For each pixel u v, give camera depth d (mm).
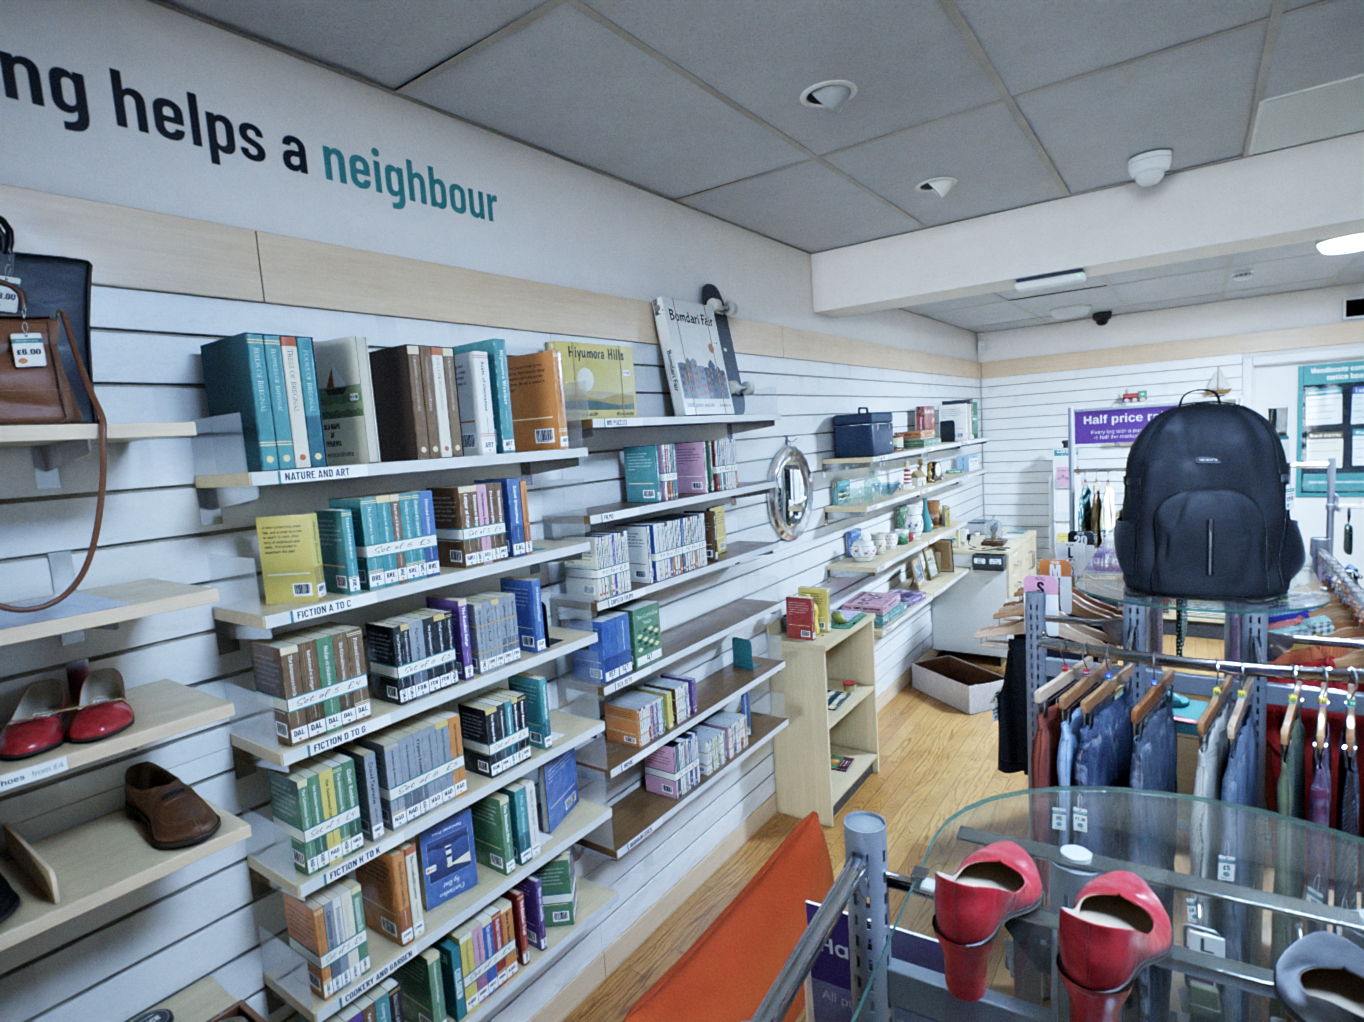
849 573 3862
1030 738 2165
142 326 1367
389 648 1588
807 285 3738
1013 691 2359
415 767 1618
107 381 1324
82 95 1305
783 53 1736
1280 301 5378
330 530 1508
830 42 1701
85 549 1309
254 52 1543
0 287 1135
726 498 3073
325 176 1670
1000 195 2983
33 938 1244
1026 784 3553
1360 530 5354
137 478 1362
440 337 1906
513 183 2129
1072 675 1884
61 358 1190
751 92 1927
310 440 1402
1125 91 2083
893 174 2642
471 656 1741
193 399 1437
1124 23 1709
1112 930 543
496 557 1801
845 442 3847
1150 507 1888
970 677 4847
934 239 3399
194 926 1445
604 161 2339
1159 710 1746
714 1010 1796
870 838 937
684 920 2724
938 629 5454
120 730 1118
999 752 2420
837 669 3829
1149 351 5864
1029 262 3179
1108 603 2728
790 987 727
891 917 2663
